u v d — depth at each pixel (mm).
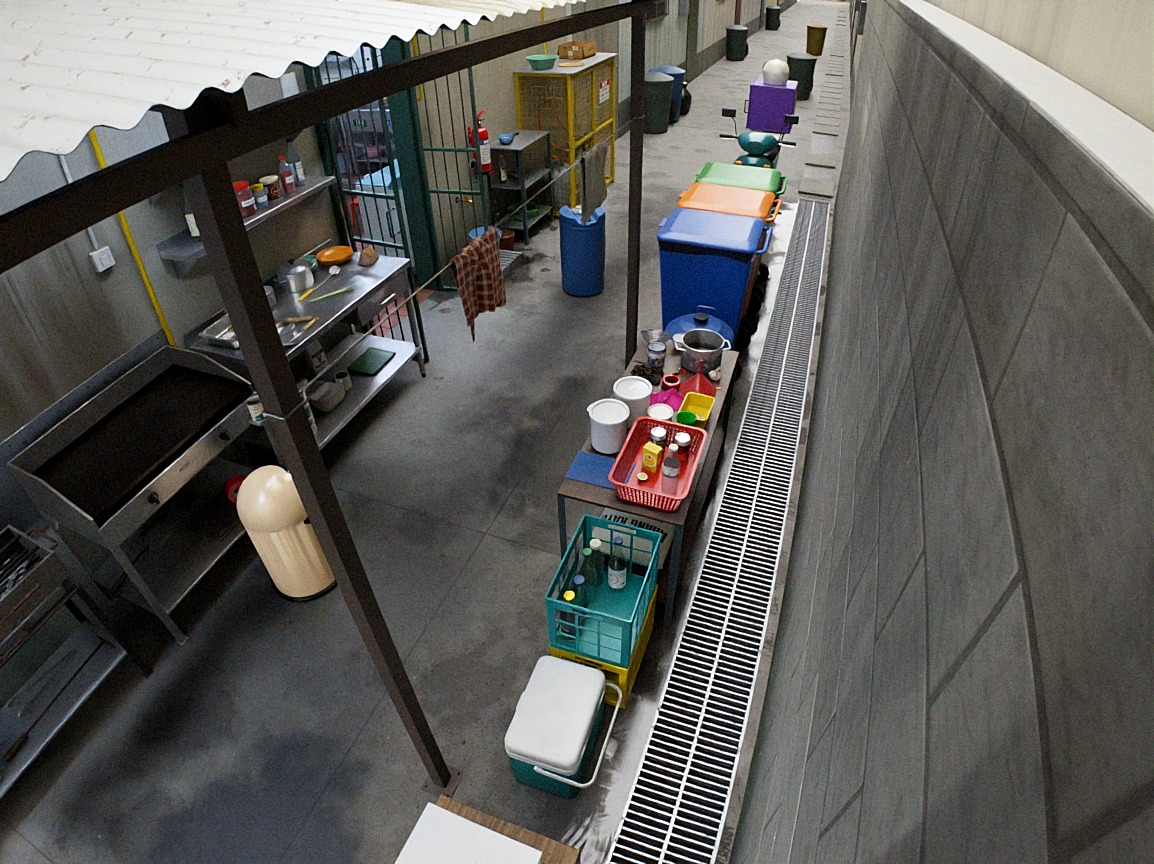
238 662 2583
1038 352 514
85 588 2704
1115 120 584
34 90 638
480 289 1733
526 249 5814
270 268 3484
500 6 1457
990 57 922
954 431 741
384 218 5136
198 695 2448
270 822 2063
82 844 1928
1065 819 293
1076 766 301
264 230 3375
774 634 2666
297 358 3858
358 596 1436
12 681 2370
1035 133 588
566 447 3655
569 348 4472
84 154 2302
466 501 3336
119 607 2785
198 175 829
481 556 3047
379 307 3567
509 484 3429
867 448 1407
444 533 3164
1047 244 529
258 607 2809
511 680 2535
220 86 703
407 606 2824
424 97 4232
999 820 368
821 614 1527
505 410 3936
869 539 1145
